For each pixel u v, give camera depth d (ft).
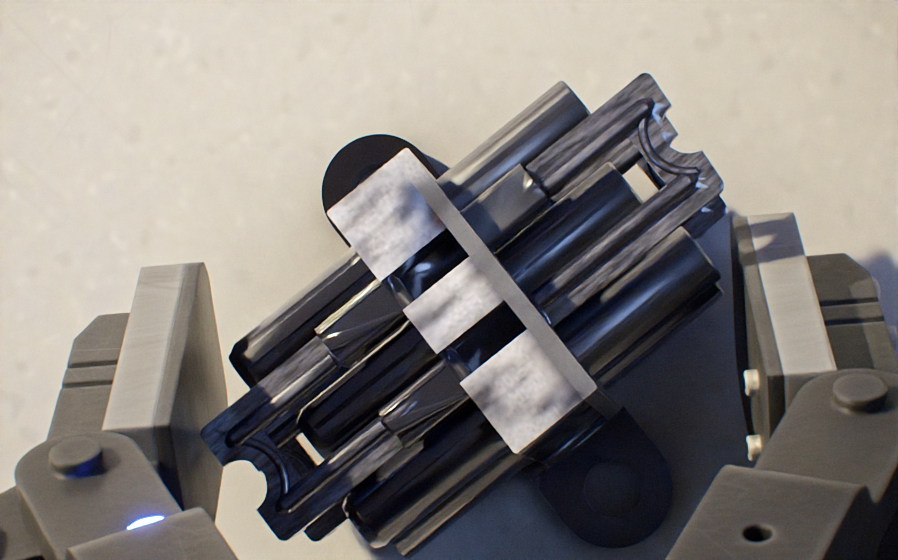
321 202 0.963
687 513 0.931
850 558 0.677
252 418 0.835
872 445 0.724
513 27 0.960
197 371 0.848
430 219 0.818
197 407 0.842
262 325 0.857
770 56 0.946
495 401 0.809
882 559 0.749
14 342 0.974
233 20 0.976
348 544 0.947
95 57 0.982
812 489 0.677
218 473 0.878
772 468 0.718
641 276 0.838
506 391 0.809
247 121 0.971
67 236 0.975
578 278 0.827
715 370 0.935
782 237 0.851
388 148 0.950
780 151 0.941
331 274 0.854
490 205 0.828
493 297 0.813
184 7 0.979
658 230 0.826
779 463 0.720
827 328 0.819
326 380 0.894
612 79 0.953
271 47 0.973
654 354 0.939
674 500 0.932
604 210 0.841
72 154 0.979
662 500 0.921
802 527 0.662
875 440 0.726
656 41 0.952
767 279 0.826
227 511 0.955
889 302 0.929
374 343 0.835
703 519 0.670
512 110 0.957
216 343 0.900
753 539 0.667
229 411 0.839
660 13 0.953
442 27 0.964
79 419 0.815
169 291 0.860
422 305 0.816
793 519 0.666
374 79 0.966
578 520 0.924
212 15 0.977
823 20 0.944
